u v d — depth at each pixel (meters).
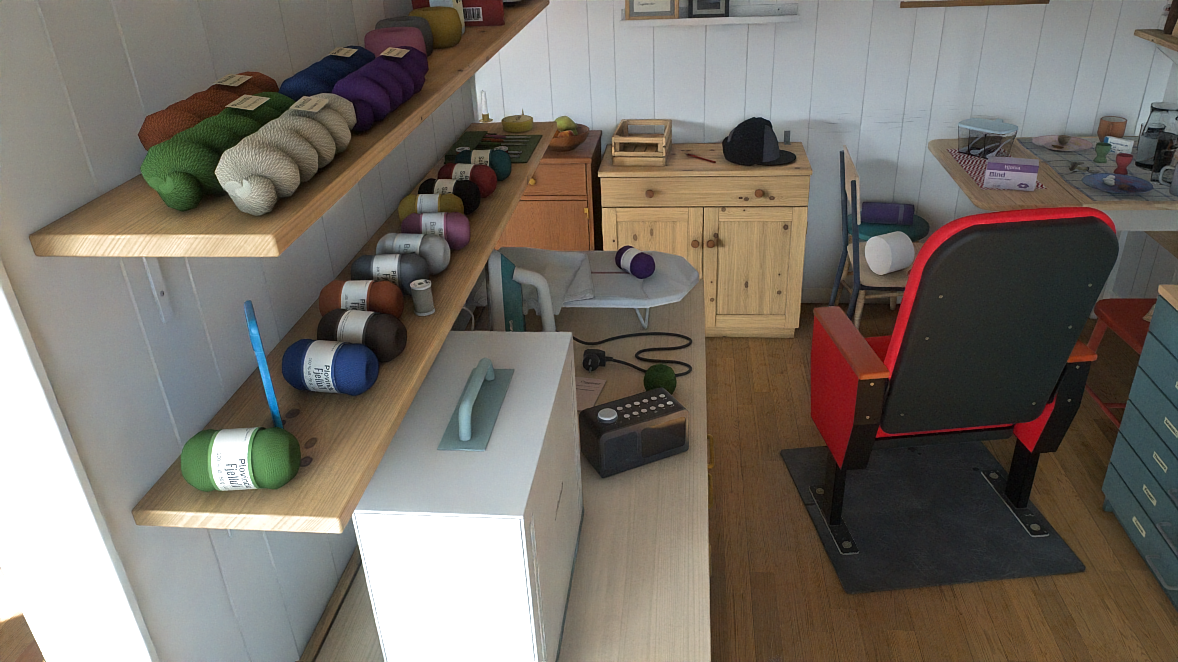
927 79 3.308
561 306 1.997
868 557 2.384
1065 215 1.867
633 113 3.487
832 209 3.588
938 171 3.468
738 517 2.566
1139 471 2.291
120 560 0.843
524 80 3.471
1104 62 3.214
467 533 0.964
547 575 1.111
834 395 2.345
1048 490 2.613
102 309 0.813
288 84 0.946
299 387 1.020
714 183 3.198
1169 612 2.179
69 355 0.771
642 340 2.012
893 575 2.320
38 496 0.784
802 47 3.301
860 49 3.282
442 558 0.986
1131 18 3.135
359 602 1.318
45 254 0.723
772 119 3.440
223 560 1.030
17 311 0.698
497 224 1.510
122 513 0.845
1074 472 2.683
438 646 1.055
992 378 2.156
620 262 2.101
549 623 1.131
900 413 2.214
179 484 0.887
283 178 0.728
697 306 2.156
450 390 1.182
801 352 3.413
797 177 3.155
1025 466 2.460
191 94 0.953
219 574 1.022
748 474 2.745
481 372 1.138
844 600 2.261
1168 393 2.157
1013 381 2.171
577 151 3.258
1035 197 2.731
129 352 0.853
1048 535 2.431
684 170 3.192
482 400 1.153
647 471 1.574
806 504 2.592
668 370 1.759
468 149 1.780
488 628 1.031
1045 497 2.586
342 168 0.845
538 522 1.040
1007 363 2.123
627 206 3.277
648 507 1.485
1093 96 3.274
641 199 3.257
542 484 1.065
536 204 3.299
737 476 2.738
